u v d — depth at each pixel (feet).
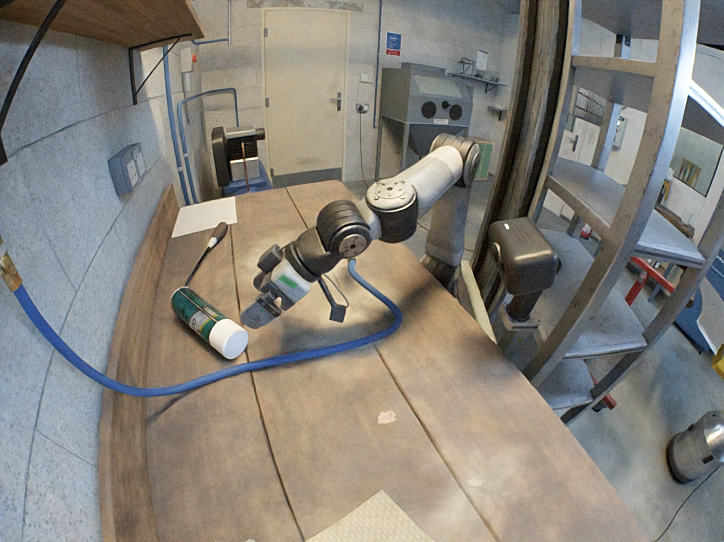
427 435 1.211
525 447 1.090
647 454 2.496
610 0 0.858
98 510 0.482
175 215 2.885
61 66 0.671
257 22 6.650
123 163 1.463
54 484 0.356
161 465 0.926
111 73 1.292
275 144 9.468
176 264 2.197
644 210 0.811
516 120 1.871
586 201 1.264
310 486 0.986
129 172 1.552
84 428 0.674
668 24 0.360
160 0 0.785
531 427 1.178
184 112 4.411
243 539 0.732
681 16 0.282
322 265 1.282
